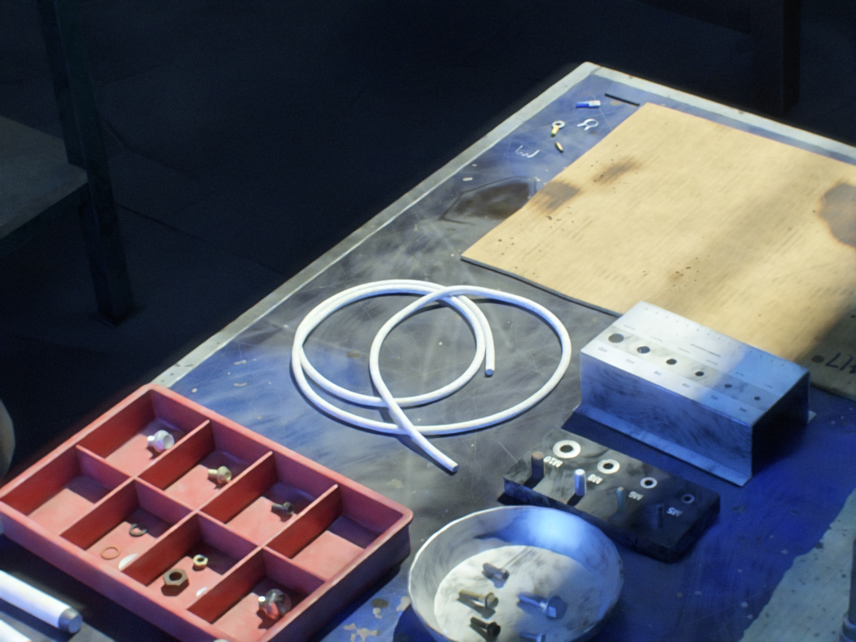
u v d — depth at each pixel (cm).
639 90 206.2
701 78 350.4
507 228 187.9
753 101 340.8
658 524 152.7
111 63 371.2
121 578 150.1
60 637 150.8
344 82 358.5
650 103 203.3
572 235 186.2
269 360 175.7
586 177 193.6
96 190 295.2
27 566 157.3
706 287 178.3
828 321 173.2
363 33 372.0
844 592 146.4
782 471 159.2
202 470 164.2
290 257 317.2
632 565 152.3
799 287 177.3
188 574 154.7
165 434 165.6
